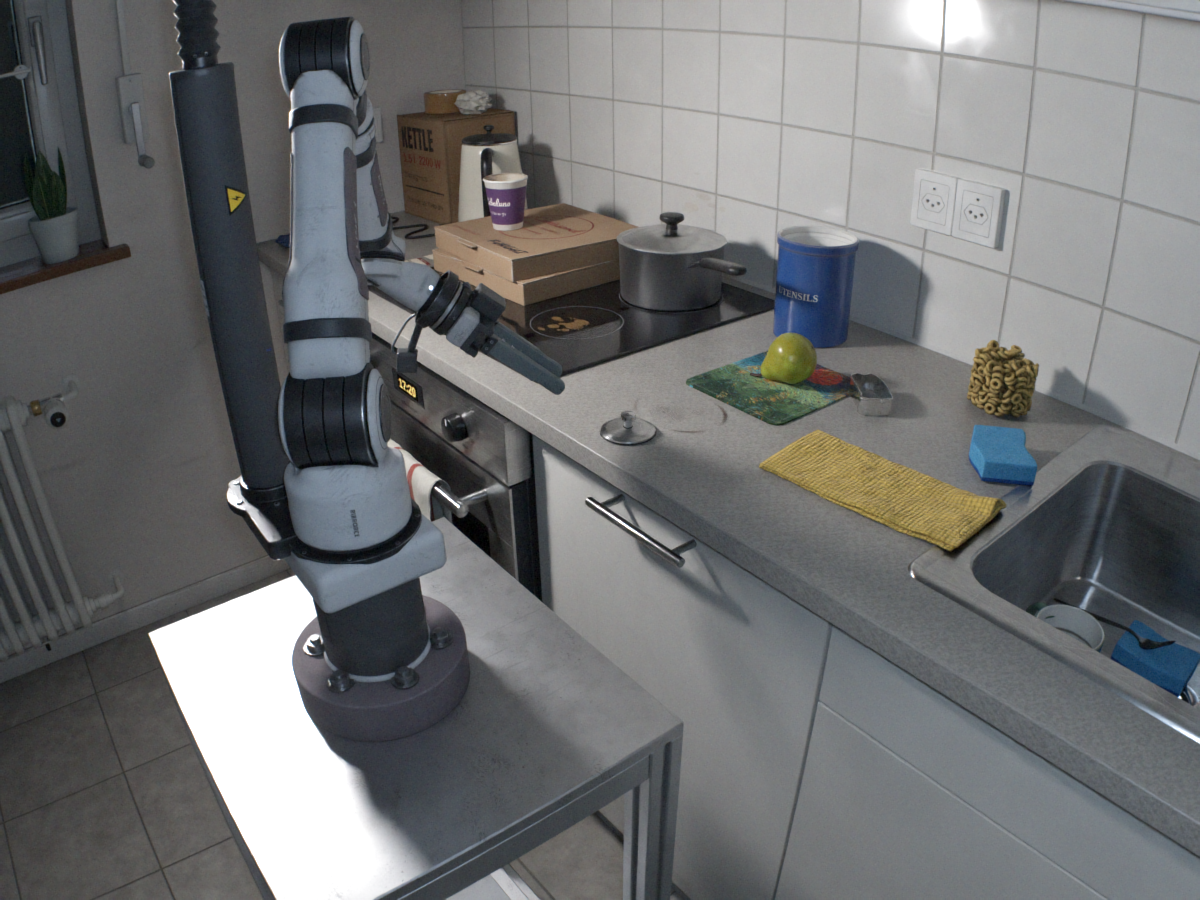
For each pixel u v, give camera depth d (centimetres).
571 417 111.4
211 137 61.6
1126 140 94.2
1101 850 64.9
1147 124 91.0
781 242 126.5
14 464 172.1
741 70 141.7
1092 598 102.4
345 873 64.3
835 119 130.3
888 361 126.2
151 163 160.8
